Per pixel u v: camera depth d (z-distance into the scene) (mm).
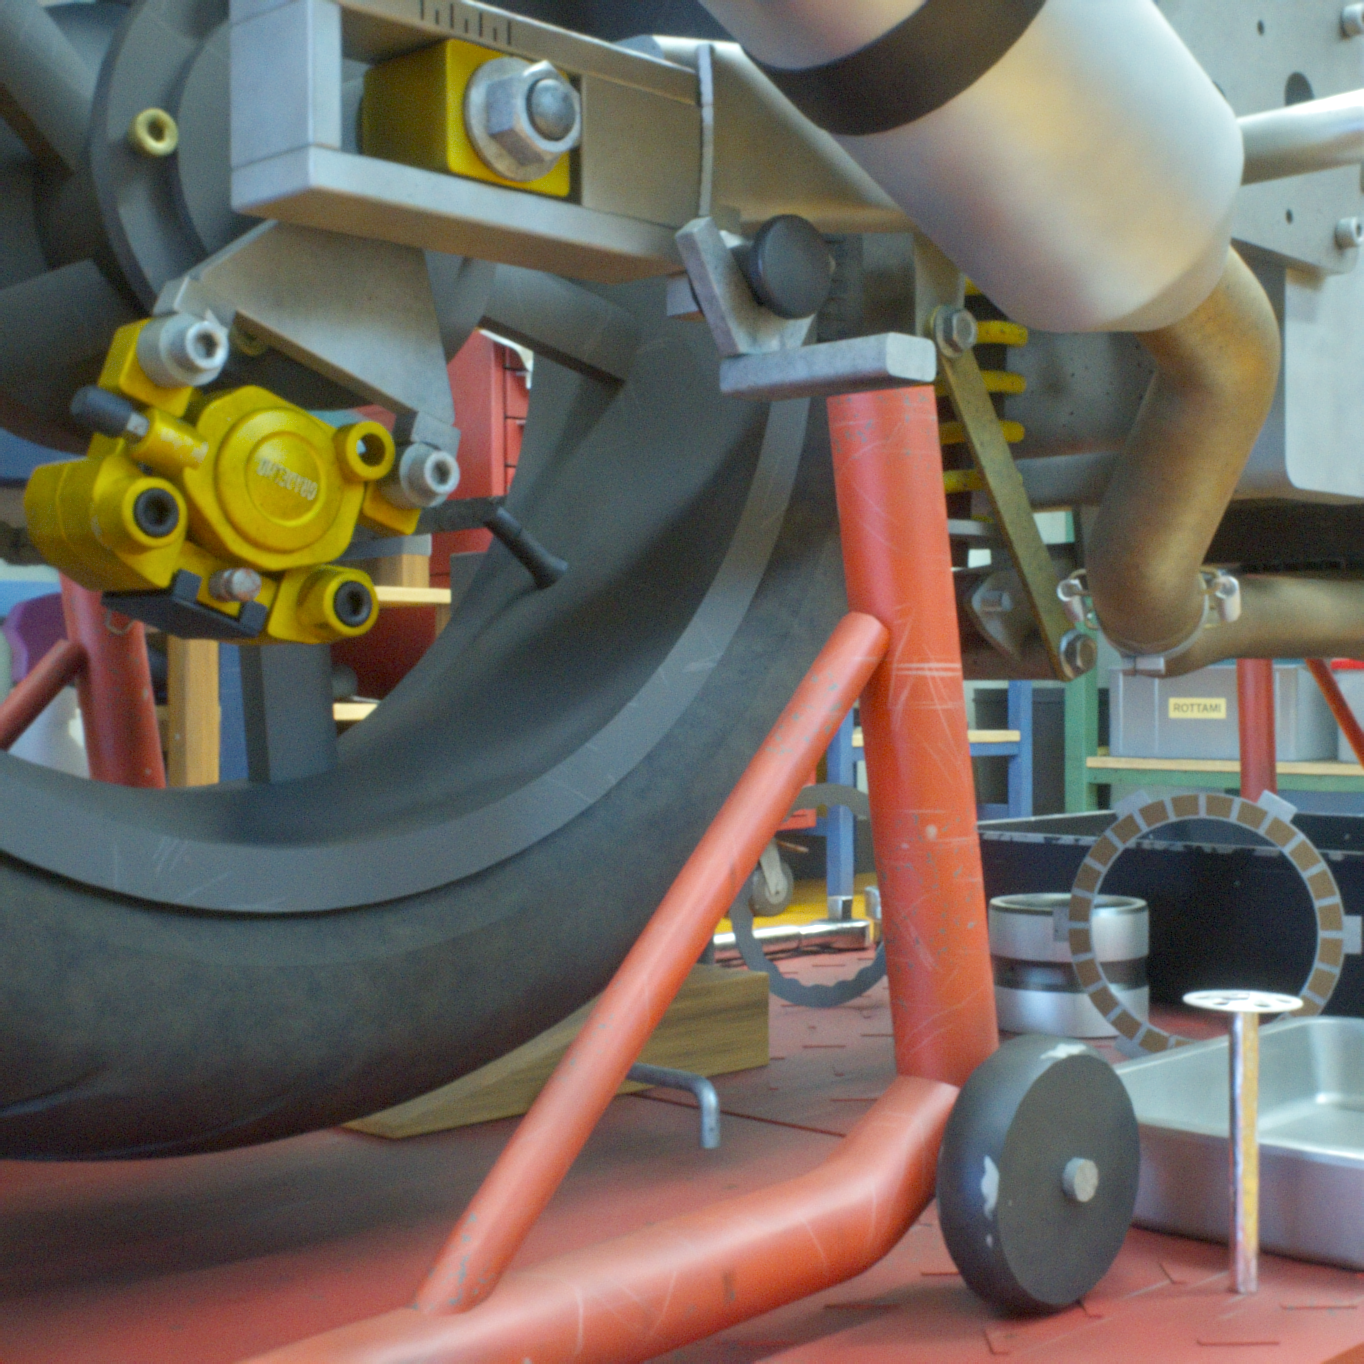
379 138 586
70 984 569
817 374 601
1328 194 900
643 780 744
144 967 586
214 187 609
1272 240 865
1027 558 970
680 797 742
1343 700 1816
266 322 583
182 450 571
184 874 609
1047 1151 587
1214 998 618
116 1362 560
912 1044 610
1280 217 870
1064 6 588
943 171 614
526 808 705
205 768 2575
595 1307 500
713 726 762
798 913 3454
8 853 570
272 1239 683
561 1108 504
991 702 4190
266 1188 752
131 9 605
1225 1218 664
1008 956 1078
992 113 595
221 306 572
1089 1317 594
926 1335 578
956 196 624
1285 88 896
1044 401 1121
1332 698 1813
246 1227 698
